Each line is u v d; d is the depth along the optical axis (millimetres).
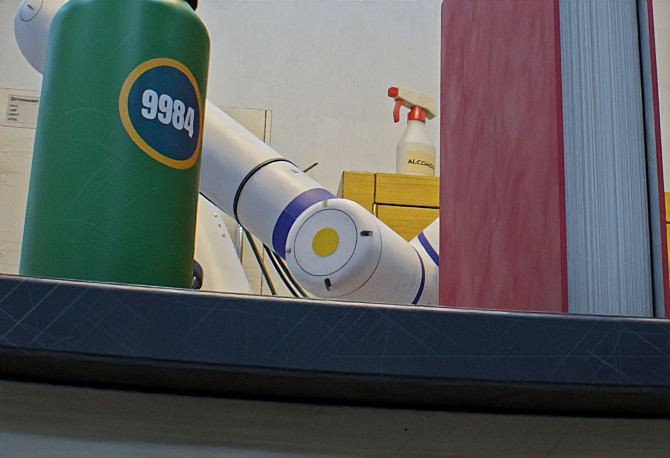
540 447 551
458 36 872
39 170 618
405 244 1569
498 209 720
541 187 638
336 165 3173
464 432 549
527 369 533
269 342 520
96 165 606
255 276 2759
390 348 527
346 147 3196
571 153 631
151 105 625
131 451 523
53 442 519
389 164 3196
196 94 649
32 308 510
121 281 587
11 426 519
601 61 653
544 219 628
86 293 516
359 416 544
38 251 596
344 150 3192
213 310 522
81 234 592
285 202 1572
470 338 534
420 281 1575
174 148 626
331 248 1494
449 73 891
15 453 514
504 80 734
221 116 1683
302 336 524
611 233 617
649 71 644
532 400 544
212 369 514
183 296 522
